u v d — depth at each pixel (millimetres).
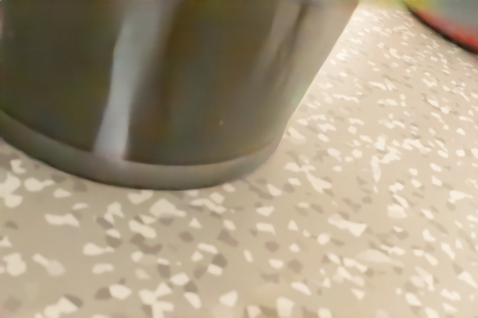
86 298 82
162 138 95
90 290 83
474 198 132
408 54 184
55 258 86
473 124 161
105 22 81
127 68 86
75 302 81
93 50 84
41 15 83
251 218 105
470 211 127
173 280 89
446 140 148
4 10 86
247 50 87
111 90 88
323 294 96
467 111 166
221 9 81
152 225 97
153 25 81
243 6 81
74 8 80
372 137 138
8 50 90
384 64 172
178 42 83
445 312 101
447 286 106
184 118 93
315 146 128
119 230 94
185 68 87
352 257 105
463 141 151
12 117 97
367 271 103
